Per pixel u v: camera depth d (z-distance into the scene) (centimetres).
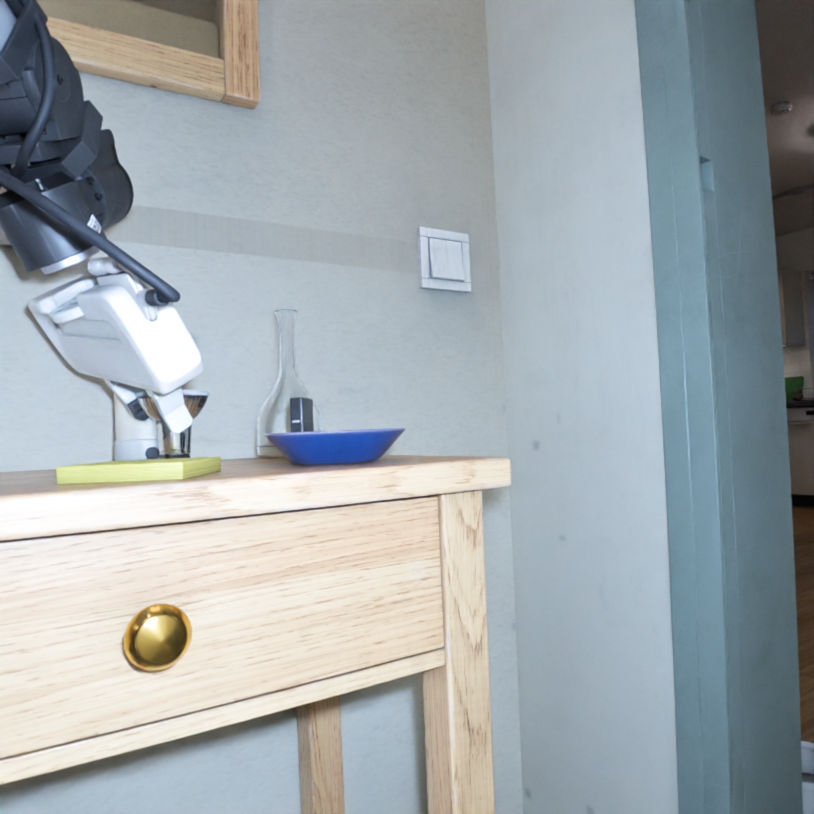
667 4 66.6
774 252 71.6
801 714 169.9
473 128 91.5
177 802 65.6
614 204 74.9
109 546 34.3
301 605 40.0
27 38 37.5
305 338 76.0
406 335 83.7
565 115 81.0
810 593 284.5
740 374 66.5
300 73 77.3
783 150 408.8
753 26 72.2
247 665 37.9
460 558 46.5
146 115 67.4
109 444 64.0
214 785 67.7
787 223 569.2
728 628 63.3
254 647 38.2
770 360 69.9
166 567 35.8
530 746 88.8
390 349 82.3
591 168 77.7
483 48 93.3
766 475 68.3
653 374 70.9
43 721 32.1
